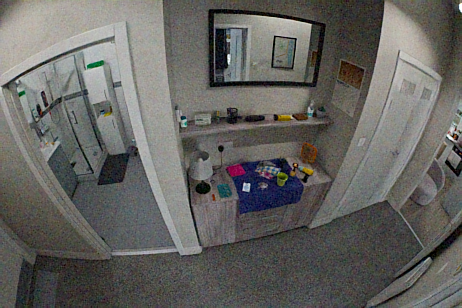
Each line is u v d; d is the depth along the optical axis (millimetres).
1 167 731
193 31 1053
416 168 1861
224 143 1662
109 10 536
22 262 1140
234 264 1828
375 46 905
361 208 2330
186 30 1038
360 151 1487
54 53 539
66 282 1352
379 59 939
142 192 2554
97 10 514
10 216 1019
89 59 2249
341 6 1040
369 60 1002
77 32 540
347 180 1721
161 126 967
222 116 1507
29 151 793
